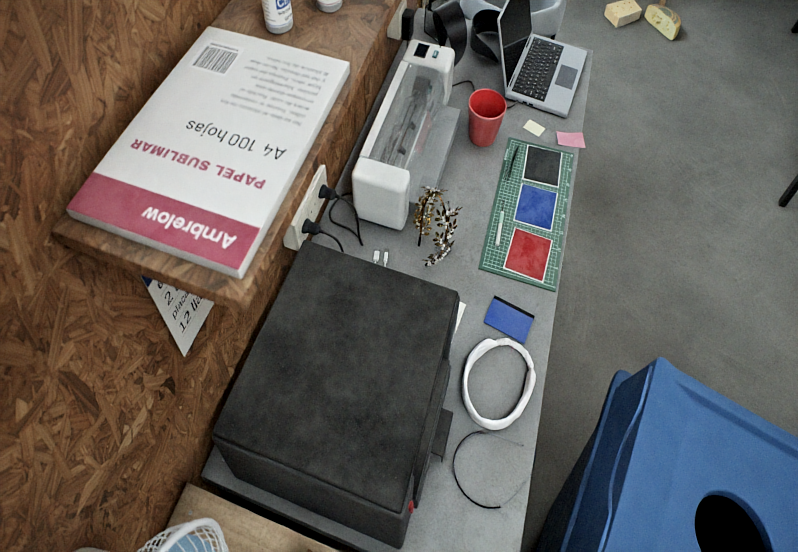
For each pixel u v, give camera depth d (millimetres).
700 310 2126
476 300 1211
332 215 1338
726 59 3022
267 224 540
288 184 569
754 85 2901
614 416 1090
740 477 946
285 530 915
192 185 557
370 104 1548
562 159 1445
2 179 478
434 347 936
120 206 541
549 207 1352
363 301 985
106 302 657
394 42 1652
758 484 939
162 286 757
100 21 546
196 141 591
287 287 999
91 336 643
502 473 1010
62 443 629
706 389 1016
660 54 3022
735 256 2271
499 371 1120
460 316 1187
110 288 659
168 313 786
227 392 1049
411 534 953
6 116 468
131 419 760
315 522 961
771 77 2942
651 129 2682
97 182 558
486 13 1708
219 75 652
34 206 519
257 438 849
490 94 1451
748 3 3342
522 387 1102
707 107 2788
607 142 2626
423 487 995
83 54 535
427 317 968
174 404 867
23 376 549
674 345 2043
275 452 838
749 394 1937
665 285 2187
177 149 584
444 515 970
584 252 2271
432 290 999
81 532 696
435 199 1243
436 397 1021
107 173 565
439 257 1186
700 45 3087
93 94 561
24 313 534
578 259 2251
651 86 2864
